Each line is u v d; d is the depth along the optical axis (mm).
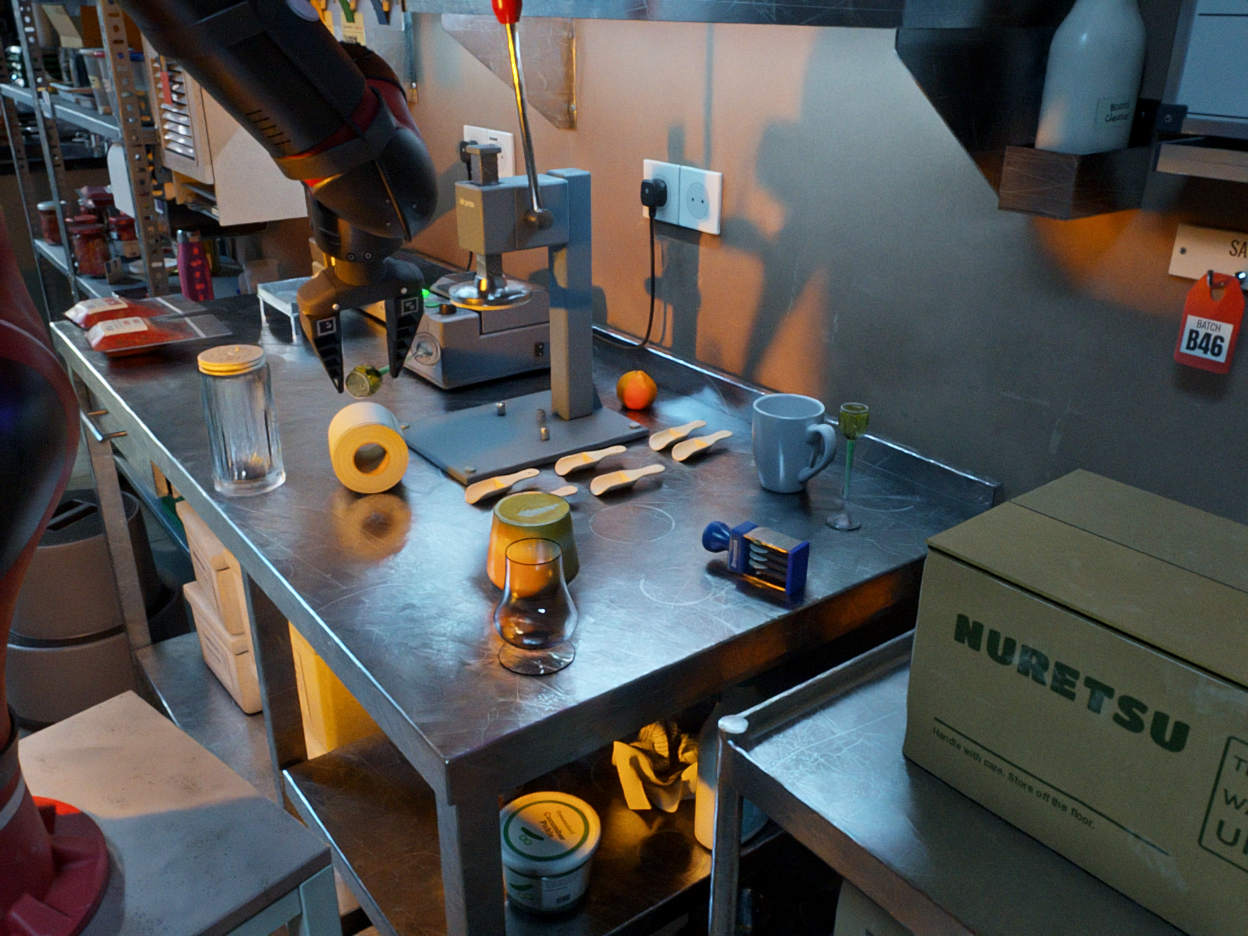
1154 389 1048
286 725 1332
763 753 883
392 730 907
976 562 773
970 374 1218
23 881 687
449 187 2102
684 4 1088
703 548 1148
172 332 1758
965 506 1221
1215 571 762
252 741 1893
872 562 1123
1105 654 709
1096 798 744
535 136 1816
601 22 1600
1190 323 957
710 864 1202
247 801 812
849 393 1376
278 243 2971
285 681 1311
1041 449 1167
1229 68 910
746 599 1051
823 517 1220
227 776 838
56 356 698
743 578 1089
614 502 1251
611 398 1577
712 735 1164
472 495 1255
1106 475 1112
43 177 3720
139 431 1481
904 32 931
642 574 1095
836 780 853
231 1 644
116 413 1589
